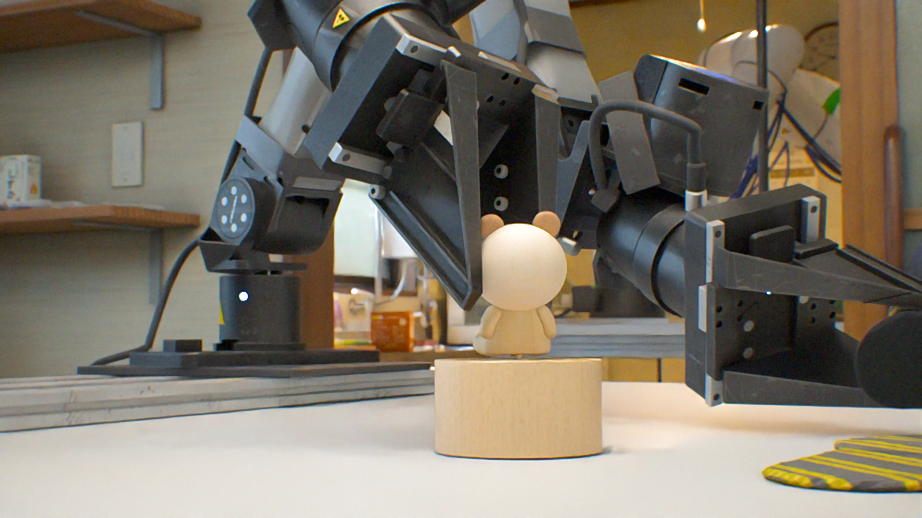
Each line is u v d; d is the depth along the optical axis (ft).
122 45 8.260
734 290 2.128
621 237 2.426
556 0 2.696
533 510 1.256
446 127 1.871
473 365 1.759
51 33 8.110
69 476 1.565
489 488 1.431
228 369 2.965
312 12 2.075
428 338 17.396
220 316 3.262
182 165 8.019
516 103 1.964
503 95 1.938
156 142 8.114
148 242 8.114
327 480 1.513
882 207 6.036
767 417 2.550
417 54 1.840
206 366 3.025
